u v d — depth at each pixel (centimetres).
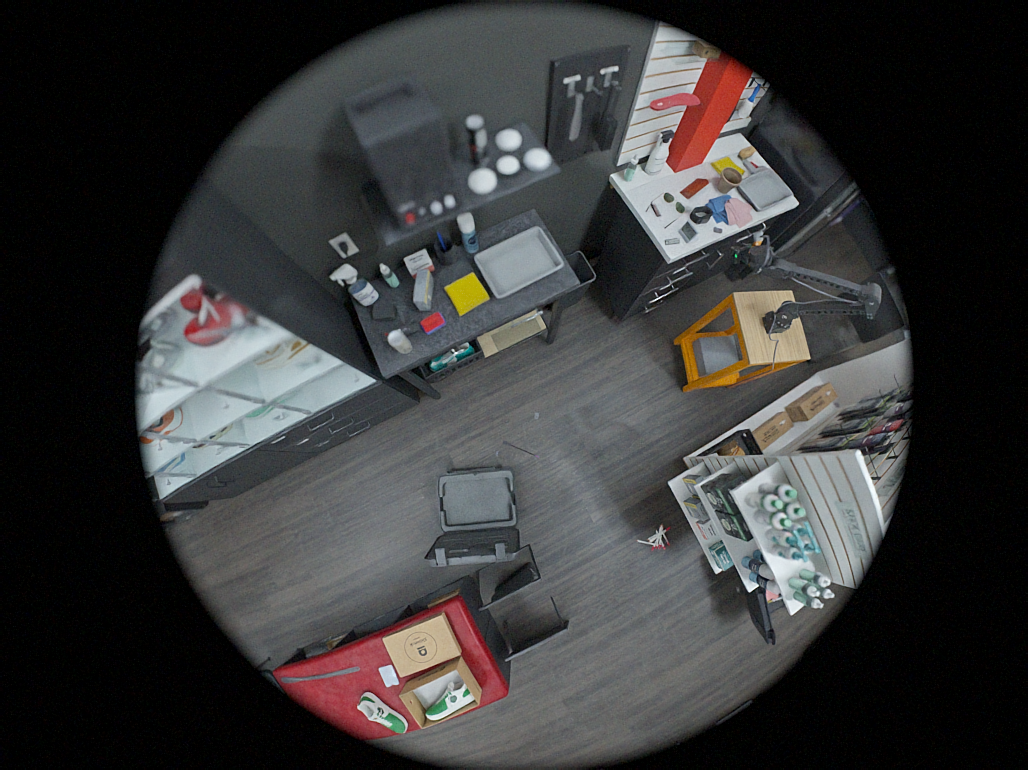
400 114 71.0
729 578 206.6
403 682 155.3
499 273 150.8
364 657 157.8
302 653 186.4
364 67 71.7
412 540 211.7
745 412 229.4
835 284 117.7
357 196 108.4
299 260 119.9
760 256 128.8
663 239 154.4
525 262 152.0
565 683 193.5
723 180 152.3
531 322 218.8
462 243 154.3
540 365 235.7
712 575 207.2
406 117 70.7
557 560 209.7
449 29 71.7
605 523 214.4
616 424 227.5
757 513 119.4
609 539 212.4
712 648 197.1
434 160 81.9
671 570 208.2
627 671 194.9
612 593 205.5
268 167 82.7
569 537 212.6
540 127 117.2
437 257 152.8
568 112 115.8
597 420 228.0
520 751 182.6
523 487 218.9
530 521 214.6
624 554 210.5
